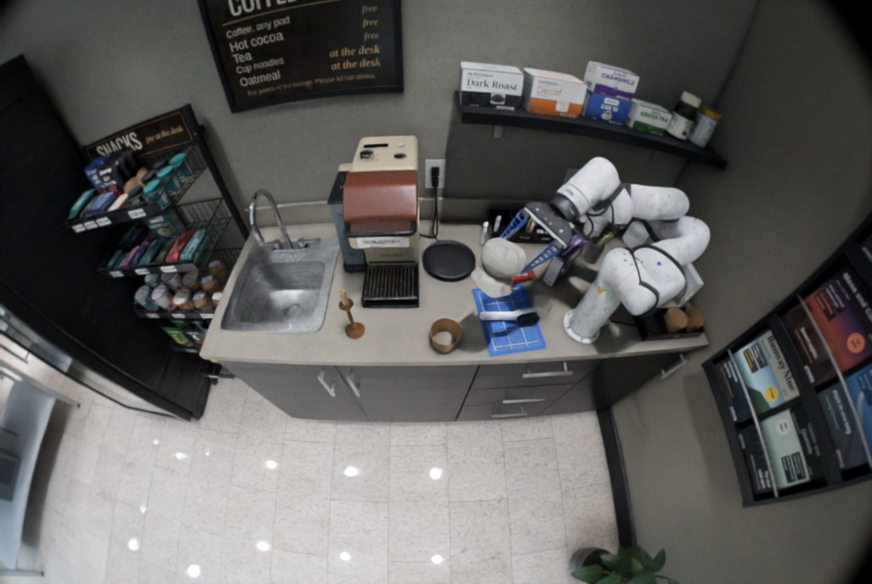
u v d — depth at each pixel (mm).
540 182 1034
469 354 838
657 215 599
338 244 1091
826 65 226
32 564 695
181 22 502
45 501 1014
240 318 960
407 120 854
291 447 1507
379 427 1589
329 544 1219
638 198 618
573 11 544
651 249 646
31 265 559
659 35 538
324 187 1052
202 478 1355
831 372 338
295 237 1127
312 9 551
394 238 709
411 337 871
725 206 727
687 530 762
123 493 1213
